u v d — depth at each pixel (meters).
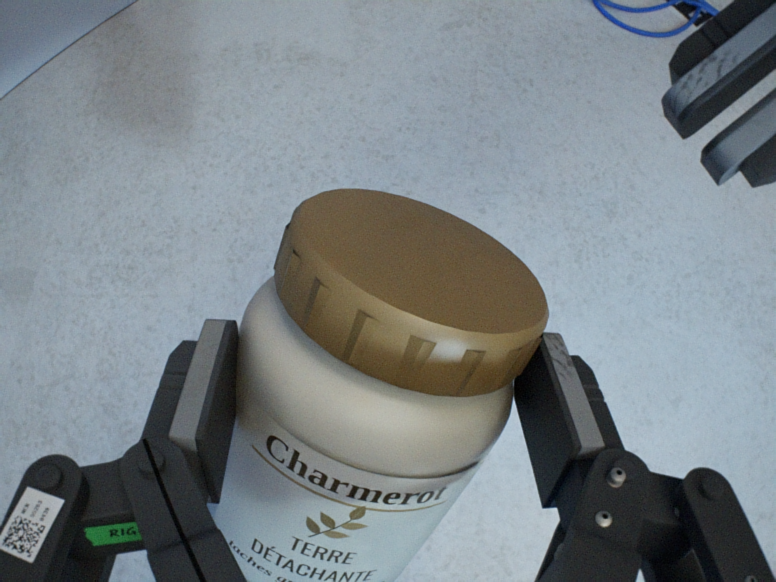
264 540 0.132
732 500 0.088
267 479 0.122
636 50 0.524
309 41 0.522
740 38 0.085
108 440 0.402
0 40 0.457
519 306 0.119
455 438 0.115
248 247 0.452
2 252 0.454
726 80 0.088
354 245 0.116
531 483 0.393
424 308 0.104
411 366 0.103
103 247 0.454
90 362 0.422
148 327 0.431
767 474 0.387
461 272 0.123
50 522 0.075
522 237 0.454
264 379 0.116
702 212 0.463
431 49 0.518
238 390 0.126
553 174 0.473
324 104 0.496
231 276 0.445
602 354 0.423
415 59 0.513
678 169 0.477
